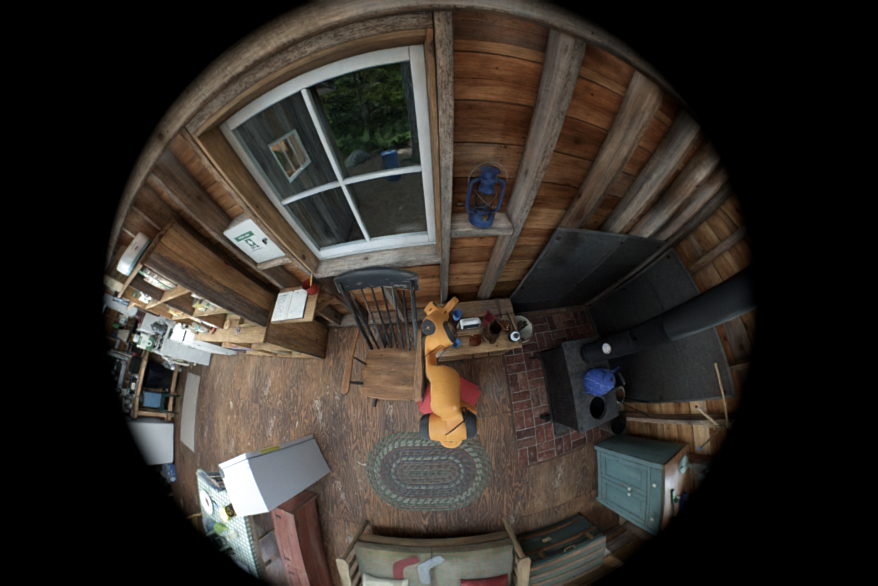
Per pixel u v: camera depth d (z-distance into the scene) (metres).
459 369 1.675
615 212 0.726
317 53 0.149
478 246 1.108
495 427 1.394
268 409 1.497
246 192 0.449
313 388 1.633
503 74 0.287
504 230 0.795
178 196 0.286
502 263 1.045
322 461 1.226
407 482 1.192
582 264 1.018
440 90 0.286
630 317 1.167
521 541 0.716
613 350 0.758
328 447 1.346
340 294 1.353
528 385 1.538
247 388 1.602
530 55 0.212
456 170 0.641
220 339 1.008
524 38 0.167
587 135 0.414
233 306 0.772
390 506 1.070
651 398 0.827
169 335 1.030
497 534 0.743
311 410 1.522
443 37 0.159
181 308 0.665
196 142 0.185
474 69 0.284
